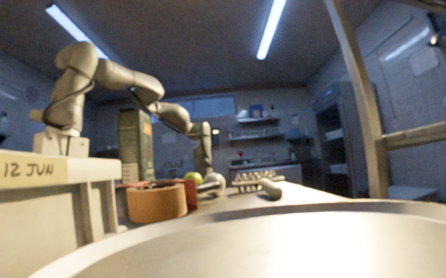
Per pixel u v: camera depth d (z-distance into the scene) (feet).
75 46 1.075
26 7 4.010
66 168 0.422
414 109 4.998
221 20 6.793
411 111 5.135
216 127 12.570
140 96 2.074
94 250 0.390
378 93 6.681
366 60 7.073
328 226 0.502
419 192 4.277
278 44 8.676
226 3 5.927
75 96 1.050
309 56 9.886
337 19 1.074
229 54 9.329
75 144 1.086
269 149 12.797
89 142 11.859
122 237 0.489
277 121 12.606
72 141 1.067
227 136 12.431
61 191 0.423
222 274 0.332
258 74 11.909
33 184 0.307
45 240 0.331
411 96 5.062
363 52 7.159
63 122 0.943
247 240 0.500
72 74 1.069
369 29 6.471
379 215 0.482
